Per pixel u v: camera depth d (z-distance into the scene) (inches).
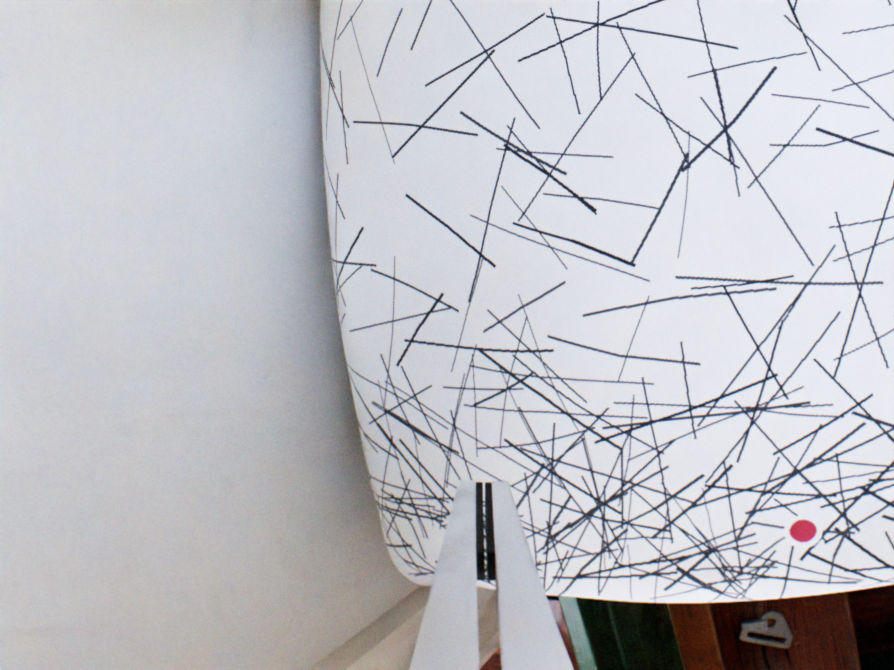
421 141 12.62
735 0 11.40
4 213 6.86
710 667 19.71
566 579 8.46
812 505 7.96
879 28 10.38
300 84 16.49
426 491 9.93
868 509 7.64
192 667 5.48
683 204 10.49
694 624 21.03
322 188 16.01
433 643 2.55
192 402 9.19
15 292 6.51
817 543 7.63
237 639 6.67
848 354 8.76
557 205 11.21
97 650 4.30
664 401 9.39
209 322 10.61
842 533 7.58
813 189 9.88
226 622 6.74
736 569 7.78
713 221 10.23
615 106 11.49
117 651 4.57
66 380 6.74
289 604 8.29
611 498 8.98
